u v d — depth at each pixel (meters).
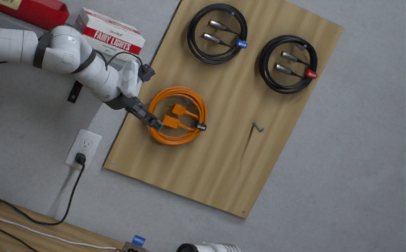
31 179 2.799
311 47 2.765
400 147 3.009
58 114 2.748
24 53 2.068
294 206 3.004
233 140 2.862
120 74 2.210
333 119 2.927
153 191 2.890
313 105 2.898
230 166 2.890
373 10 2.831
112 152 2.799
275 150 2.901
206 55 2.724
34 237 2.650
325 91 2.890
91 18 2.492
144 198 2.892
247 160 2.894
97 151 2.810
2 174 2.776
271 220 3.004
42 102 2.726
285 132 2.887
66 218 2.864
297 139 2.926
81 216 2.871
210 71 2.774
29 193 2.813
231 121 2.840
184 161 2.854
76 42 2.103
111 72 2.191
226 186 2.910
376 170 3.020
